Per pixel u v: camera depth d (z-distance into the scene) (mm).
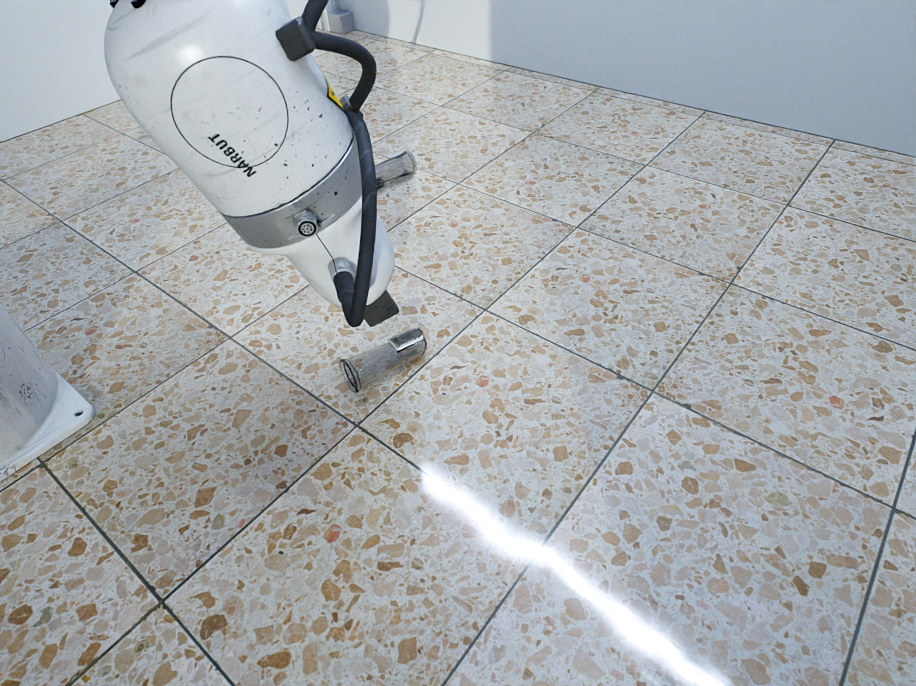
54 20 667
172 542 307
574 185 551
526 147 611
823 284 432
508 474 327
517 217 516
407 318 426
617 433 344
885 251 457
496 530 304
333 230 273
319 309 438
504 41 766
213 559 299
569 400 364
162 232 524
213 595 286
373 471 333
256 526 312
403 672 258
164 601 285
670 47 640
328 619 275
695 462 328
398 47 855
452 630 269
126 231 528
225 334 422
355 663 261
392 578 288
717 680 250
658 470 325
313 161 252
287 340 415
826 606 270
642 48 659
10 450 342
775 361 380
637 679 252
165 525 315
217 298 453
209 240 511
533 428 350
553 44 724
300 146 245
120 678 262
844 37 540
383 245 309
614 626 268
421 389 376
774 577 280
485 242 491
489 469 330
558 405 361
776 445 334
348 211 274
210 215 541
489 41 780
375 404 369
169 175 601
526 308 428
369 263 247
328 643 268
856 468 321
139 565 299
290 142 242
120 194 577
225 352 409
